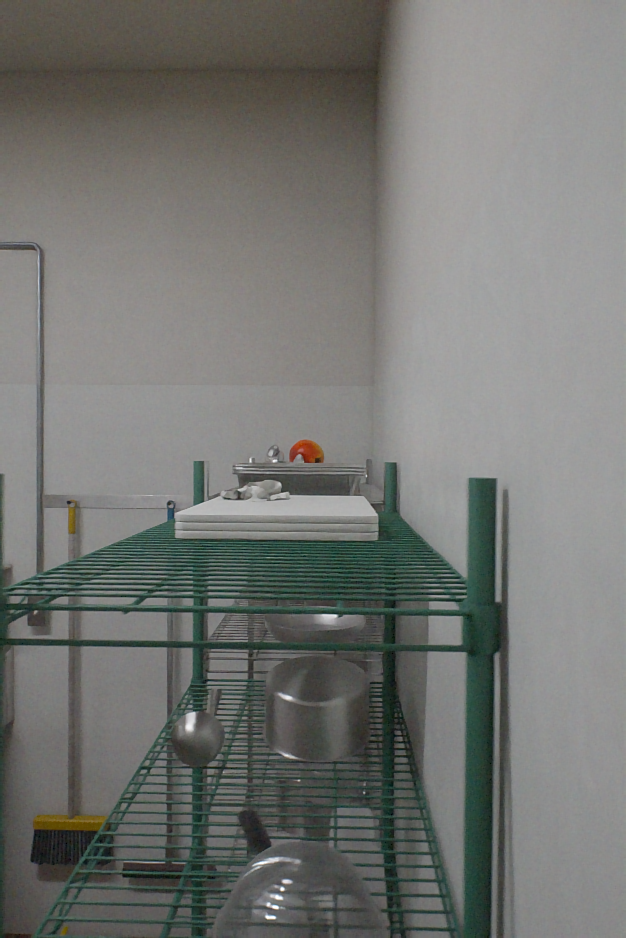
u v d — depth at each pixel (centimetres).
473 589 57.5
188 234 256.0
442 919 88.7
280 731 114.7
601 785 36.8
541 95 49.6
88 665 259.4
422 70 118.8
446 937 85.5
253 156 254.9
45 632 259.6
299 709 112.2
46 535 259.0
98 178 256.7
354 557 87.3
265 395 255.9
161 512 257.7
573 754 41.1
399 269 158.5
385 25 211.0
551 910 45.0
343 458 255.4
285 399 255.7
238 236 255.5
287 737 113.9
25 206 257.6
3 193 257.8
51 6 218.8
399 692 147.7
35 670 260.0
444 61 94.5
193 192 255.8
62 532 258.9
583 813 39.4
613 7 36.0
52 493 258.7
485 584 57.1
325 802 164.2
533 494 49.8
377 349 238.0
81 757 260.0
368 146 253.7
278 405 255.8
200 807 152.5
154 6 218.4
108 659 259.1
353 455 255.3
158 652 258.5
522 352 53.0
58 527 258.9
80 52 244.0
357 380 255.1
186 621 258.0
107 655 259.1
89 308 257.5
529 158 51.5
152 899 260.1
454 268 83.6
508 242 57.5
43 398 258.3
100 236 257.0
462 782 75.9
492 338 63.1
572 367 41.8
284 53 243.7
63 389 258.0
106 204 256.7
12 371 258.7
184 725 108.7
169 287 256.6
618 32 35.4
